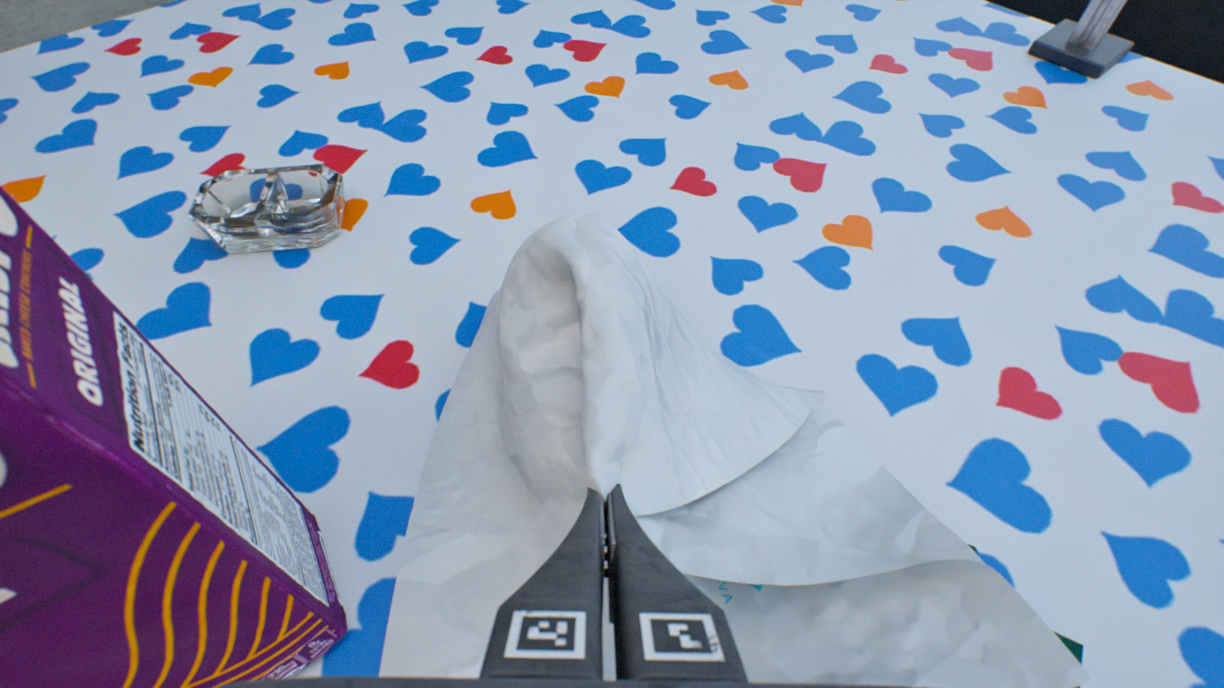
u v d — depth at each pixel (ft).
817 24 1.893
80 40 1.872
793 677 0.734
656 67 1.747
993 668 0.666
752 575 0.666
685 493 0.726
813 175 1.446
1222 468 0.985
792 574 0.672
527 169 1.469
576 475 0.812
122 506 0.478
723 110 1.613
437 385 1.095
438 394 1.083
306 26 1.914
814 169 1.459
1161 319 1.172
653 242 1.313
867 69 1.731
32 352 0.411
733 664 0.352
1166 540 0.915
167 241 1.328
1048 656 0.648
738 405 0.903
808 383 1.091
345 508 0.957
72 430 0.409
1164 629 0.841
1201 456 0.998
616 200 1.397
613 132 1.558
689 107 1.623
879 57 1.770
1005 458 0.999
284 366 1.123
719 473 0.784
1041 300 1.204
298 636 0.750
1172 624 0.845
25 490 0.421
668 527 0.700
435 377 1.105
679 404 0.799
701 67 1.745
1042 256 1.277
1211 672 0.809
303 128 1.580
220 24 1.927
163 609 0.578
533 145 1.527
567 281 0.856
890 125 1.566
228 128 1.583
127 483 0.464
